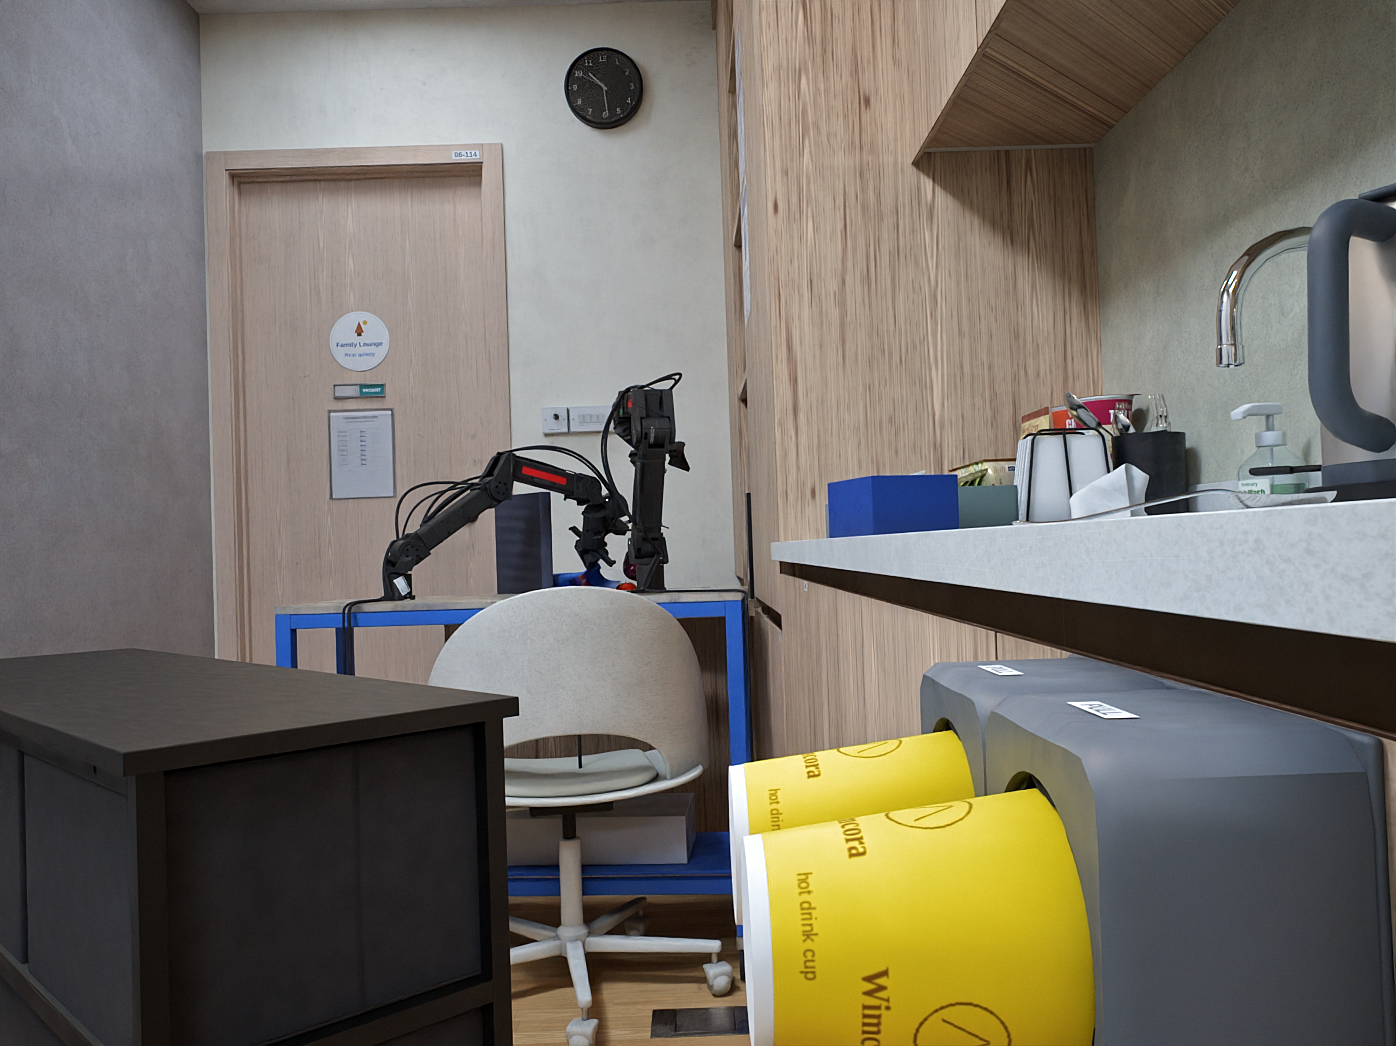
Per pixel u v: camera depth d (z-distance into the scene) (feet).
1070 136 6.215
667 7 12.661
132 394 10.757
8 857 3.317
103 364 10.236
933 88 5.767
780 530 6.322
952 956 0.893
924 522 4.202
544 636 6.499
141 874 2.402
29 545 8.988
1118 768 0.850
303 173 12.671
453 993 2.912
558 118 12.613
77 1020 2.796
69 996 2.856
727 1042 6.459
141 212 11.064
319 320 12.771
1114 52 5.150
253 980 2.622
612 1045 6.472
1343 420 2.360
